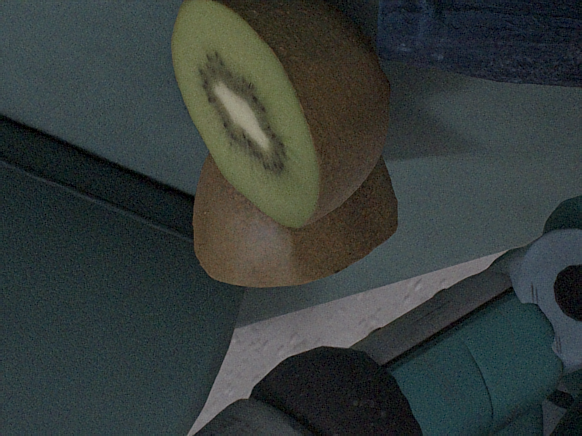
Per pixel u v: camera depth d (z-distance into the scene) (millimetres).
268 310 557
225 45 348
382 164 398
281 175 351
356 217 387
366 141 343
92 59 407
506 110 405
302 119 332
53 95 427
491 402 218
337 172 339
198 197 398
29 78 420
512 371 218
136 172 466
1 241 433
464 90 398
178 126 435
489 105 404
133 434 468
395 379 212
